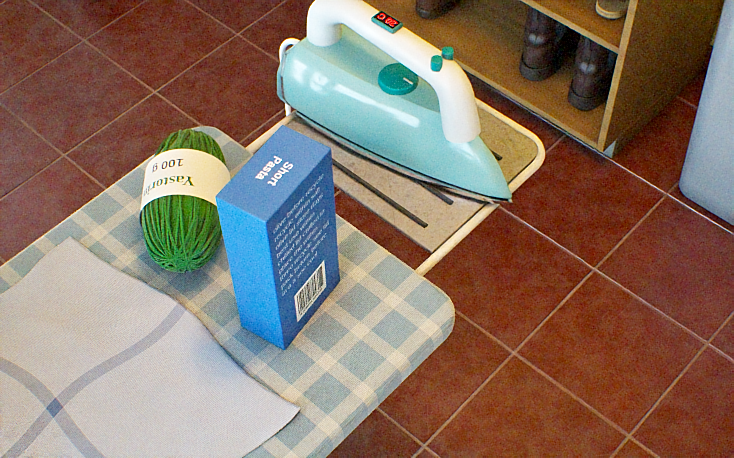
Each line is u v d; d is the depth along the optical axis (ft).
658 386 6.402
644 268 6.926
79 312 3.313
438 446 6.182
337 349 3.223
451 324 3.302
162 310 3.313
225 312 3.309
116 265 3.423
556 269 6.930
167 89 7.967
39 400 3.129
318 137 3.792
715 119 6.609
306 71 3.678
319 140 3.783
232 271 3.035
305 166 2.840
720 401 6.337
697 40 7.515
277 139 2.900
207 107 7.850
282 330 3.135
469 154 3.492
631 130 7.489
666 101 7.748
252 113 7.807
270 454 3.018
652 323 6.671
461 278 6.896
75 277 3.394
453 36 7.913
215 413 3.096
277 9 8.492
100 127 7.741
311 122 3.787
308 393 3.134
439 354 6.555
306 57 3.679
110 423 3.081
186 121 7.767
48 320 3.290
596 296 6.798
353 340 3.242
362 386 3.146
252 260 2.916
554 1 6.930
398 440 6.208
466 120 3.410
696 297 6.785
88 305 3.328
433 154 3.547
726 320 6.685
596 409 6.314
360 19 3.461
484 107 3.870
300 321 3.227
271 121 7.757
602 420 6.270
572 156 7.516
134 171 3.664
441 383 6.432
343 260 3.424
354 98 3.603
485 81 7.682
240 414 3.093
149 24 8.404
